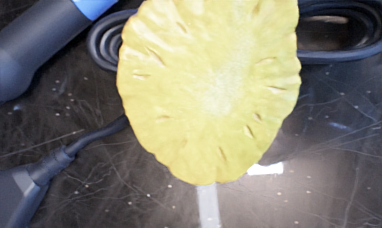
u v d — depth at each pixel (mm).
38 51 124
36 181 132
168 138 119
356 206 126
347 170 126
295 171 129
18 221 132
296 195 129
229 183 132
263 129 115
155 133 117
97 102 140
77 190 141
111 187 139
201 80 106
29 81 134
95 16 126
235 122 114
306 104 128
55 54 142
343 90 126
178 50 101
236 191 132
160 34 100
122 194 138
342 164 126
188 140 118
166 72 105
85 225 141
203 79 106
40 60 128
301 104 128
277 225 130
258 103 110
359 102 126
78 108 141
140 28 99
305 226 128
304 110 128
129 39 101
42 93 143
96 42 124
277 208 130
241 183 132
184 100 109
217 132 115
